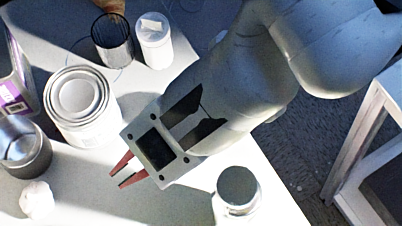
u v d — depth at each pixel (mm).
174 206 1221
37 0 1361
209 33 1925
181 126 599
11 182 1247
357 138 1542
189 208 1218
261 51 538
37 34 1337
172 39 1322
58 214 1225
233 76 537
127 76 1302
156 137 653
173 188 1231
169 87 617
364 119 1464
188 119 589
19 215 1227
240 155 1245
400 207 1856
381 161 2001
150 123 656
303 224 1201
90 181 1241
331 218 2106
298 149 2178
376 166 1997
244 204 969
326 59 468
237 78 536
